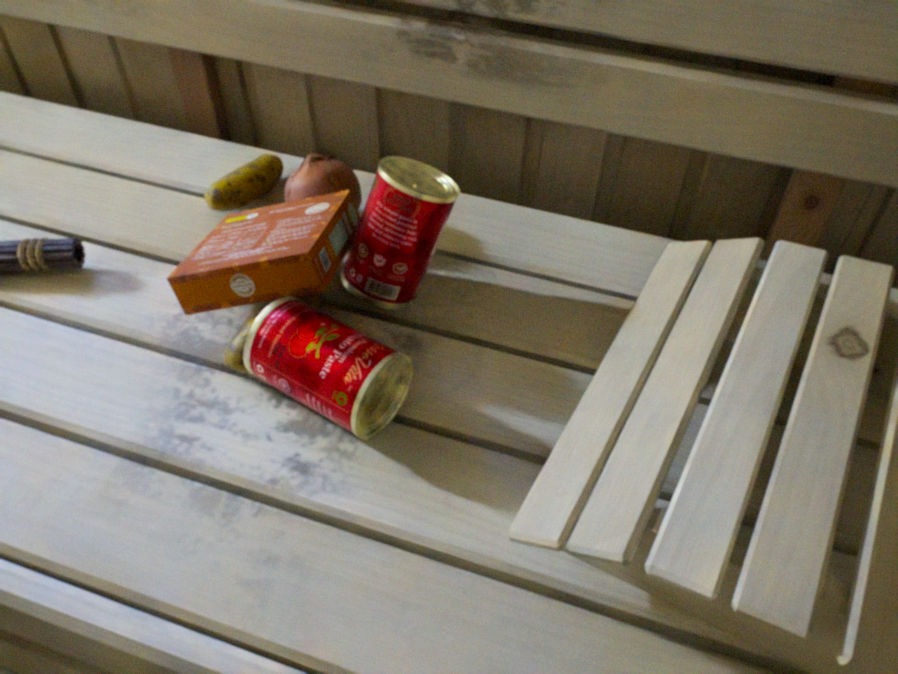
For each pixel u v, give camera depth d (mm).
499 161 837
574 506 494
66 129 891
